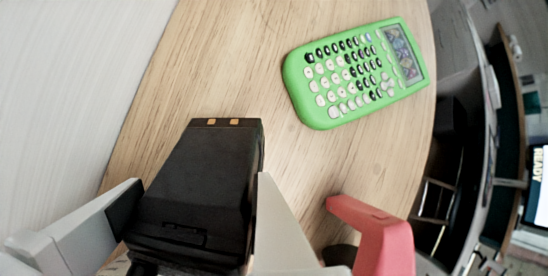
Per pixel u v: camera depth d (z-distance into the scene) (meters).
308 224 0.186
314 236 0.184
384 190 0.164
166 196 0.098
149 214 0.098
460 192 0.306
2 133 0.107
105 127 0.215
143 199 0.101
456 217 0.295
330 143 0.184
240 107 0.208
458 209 0.295
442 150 0.685
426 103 0.145
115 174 0.241
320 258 0.180
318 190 0.185
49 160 0.156
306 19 0.191
